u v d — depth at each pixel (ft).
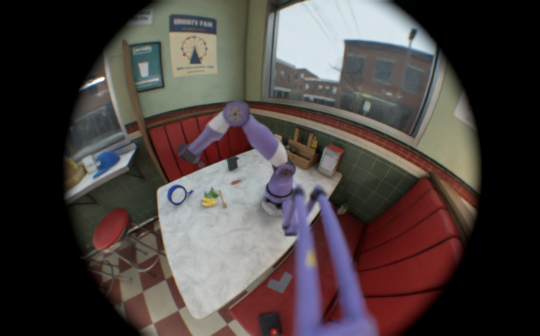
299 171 2.429
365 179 2.099
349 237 2.096
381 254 1.121
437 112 0.647
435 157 0.879
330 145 2.258
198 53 1.937
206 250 1.033
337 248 0.335
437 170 0.883
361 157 2.016
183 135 2.693
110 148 1.374
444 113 0.554
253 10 1.657
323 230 2.283
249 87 3.453
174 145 2.591
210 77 2.617
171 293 1.531
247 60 2.919
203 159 3.446
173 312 1.143
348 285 0.210
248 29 2.193
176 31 1.162
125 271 1.320
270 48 2.365
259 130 0.924
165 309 1.114
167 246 0.937
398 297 0.392
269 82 3.090
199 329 1.022
